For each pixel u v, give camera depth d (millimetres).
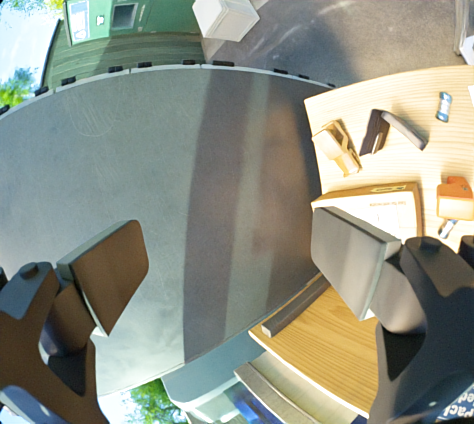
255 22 1248
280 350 320
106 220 252
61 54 1022
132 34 1477
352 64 879
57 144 190
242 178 385
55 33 825
